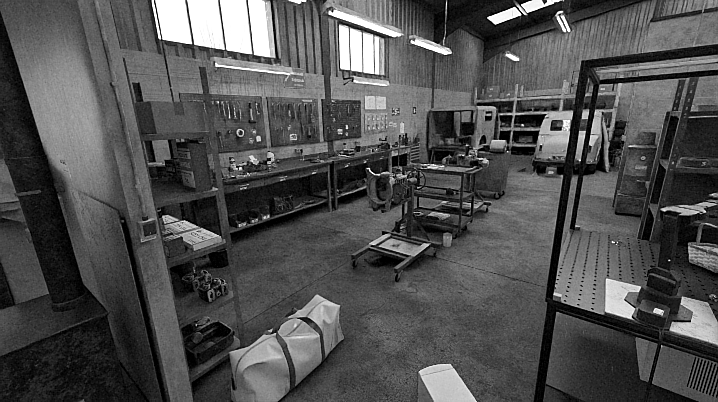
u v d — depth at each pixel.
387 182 3.041
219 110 4.280
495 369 2.000
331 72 5.964
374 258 3.588
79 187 1.842
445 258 3.540
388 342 2.257
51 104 1.791
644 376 1.626
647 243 2.050
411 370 2.007
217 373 2.033
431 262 3.453
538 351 2.142
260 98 4.793
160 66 3.702
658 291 1.349
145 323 1.600
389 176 2.999
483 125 9.011
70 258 1.533
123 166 1.317
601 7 10.314
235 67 3.986
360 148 6.454
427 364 2.051
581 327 2.030
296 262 3.546
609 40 10.429
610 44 10.457
